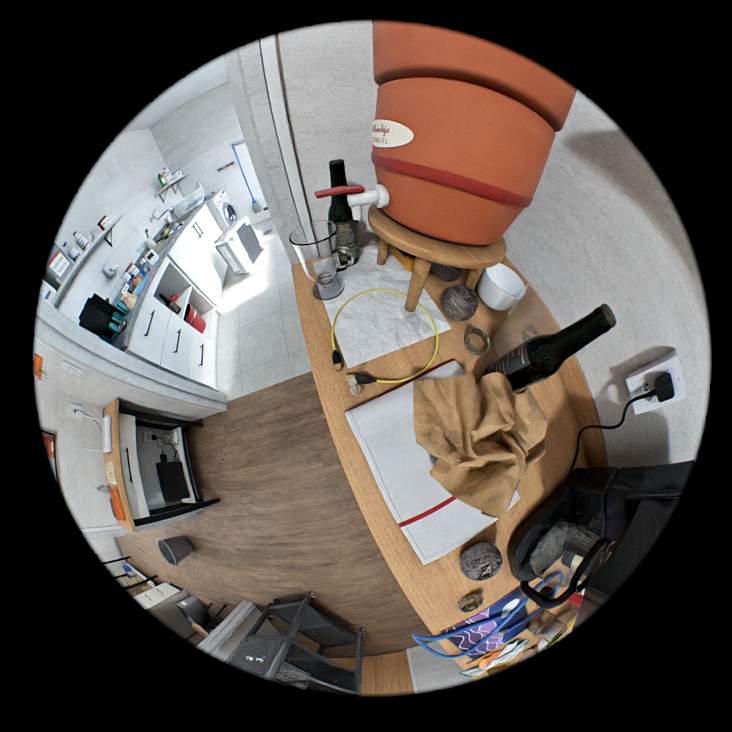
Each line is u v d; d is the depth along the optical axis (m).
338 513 0.887
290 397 1.167
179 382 0.715
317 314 0.340
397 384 0.290
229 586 0.463
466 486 0.205
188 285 0.996
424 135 0.083
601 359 0.182
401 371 0.298
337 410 0.274
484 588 0.128
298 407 1.143
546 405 0.267
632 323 0.101
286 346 1.310
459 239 0.185
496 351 0.311
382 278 0.374
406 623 0.429
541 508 0.178
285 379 1.214
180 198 1.005
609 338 0.157
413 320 0.333
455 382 0.262
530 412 0.183
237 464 0.969
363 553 0.769
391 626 0.417
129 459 0.311
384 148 0.117
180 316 0.895
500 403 0.221
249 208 1.858
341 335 0.321
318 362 0.303
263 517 0.835
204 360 1.056
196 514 0.742
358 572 0.700
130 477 0.259
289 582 0.613
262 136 0.120
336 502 0.917
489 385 0.233
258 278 1.611
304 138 0.158
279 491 0.924
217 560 0.582
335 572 0.693
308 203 0.288
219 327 1.393
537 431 0.180
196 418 1.037
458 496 0.201
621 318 0.123
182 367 0.804
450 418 0.251
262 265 1.692
